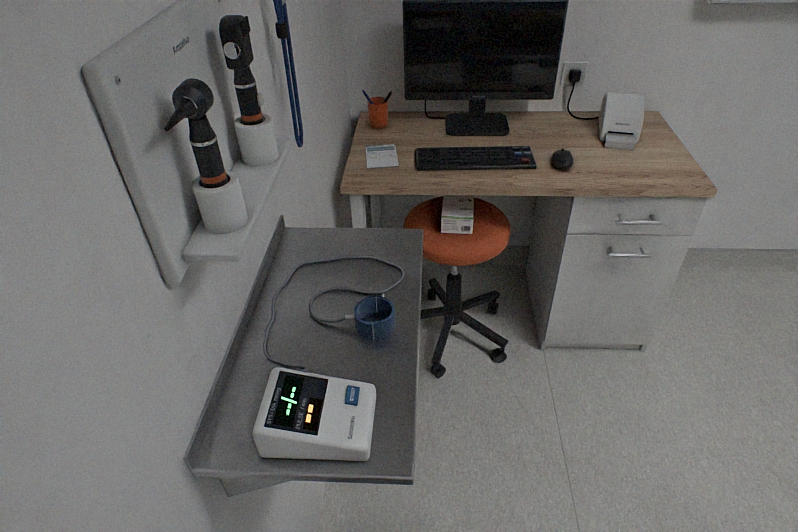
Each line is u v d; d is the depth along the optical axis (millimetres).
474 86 1824
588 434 1783
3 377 404
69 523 481
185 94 562
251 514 976
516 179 1627
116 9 541
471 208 1727
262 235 1015
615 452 1730
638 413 1841
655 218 1648
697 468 1681
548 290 1949
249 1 926
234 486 830
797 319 2163
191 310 720
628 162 1690
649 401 1877
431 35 1727
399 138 1857
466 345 2099
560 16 1671
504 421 1829
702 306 2234
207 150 607
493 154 1709
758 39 1810
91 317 508
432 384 1957
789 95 1922
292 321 929
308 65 1364
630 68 1892
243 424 771
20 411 422
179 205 634
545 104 1990
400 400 796
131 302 575
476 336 2134
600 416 1835
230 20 684
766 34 1799
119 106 510
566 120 1936
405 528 1559
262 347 884
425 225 1774
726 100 1945
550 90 1819
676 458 1709
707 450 1728
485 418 1840
